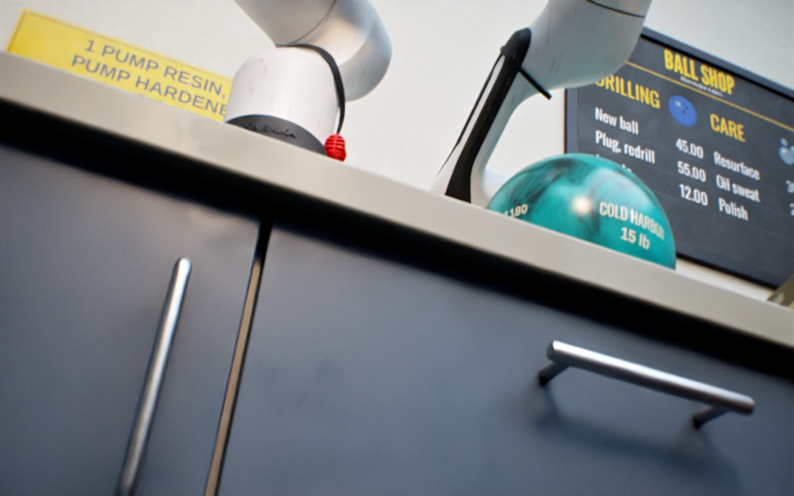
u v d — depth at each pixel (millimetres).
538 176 803
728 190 1579
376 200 535
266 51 780
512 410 531
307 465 468
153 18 1280
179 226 502
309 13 829
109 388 447
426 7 1504
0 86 474
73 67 1190
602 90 1571
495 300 562
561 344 516
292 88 756
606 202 766
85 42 1214
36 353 441
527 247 563
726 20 1824
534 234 570
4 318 443
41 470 418
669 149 1568
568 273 566
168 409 454
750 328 606
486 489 501
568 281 568
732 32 1813
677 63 1686
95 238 480
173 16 1295
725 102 1689
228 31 1321
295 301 508
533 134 1468
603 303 588
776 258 1548
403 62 1428
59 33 1205
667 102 1623
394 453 490
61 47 1196
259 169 513
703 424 581
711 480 564
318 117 766
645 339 595
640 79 1623
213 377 470
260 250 535
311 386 489
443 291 550
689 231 1495
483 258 555
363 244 543
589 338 577
